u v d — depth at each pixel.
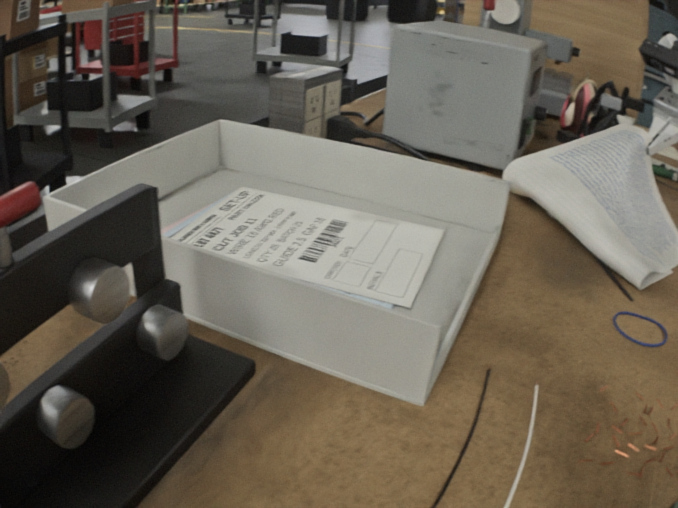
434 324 0.290
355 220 0.518
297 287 0.319
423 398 0.314
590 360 0.362
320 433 0.295
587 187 0.523
